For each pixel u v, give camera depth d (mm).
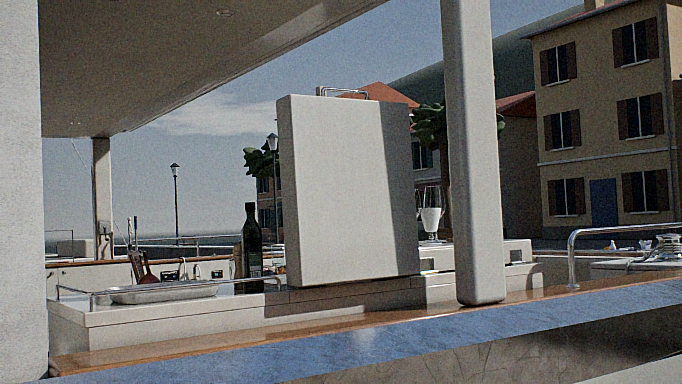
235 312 1947
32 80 1567
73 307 1864
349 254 2102
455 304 2289
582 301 177
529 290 2603
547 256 4656
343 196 2111
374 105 2216
